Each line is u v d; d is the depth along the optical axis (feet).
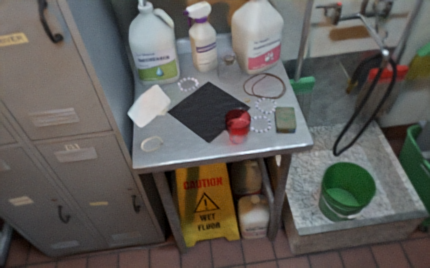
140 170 3.601
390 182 6.023
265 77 4.317
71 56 2.899
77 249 5.761
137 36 3.829
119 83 3.974
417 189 5.748
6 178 4.051
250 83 4.263
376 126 6.373
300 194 6.330
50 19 2.626
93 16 3.230
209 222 5.669
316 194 6.314
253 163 5.949
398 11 4.759
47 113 3.341
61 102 3.270
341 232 5.290
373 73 5.234
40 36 2.723
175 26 4.491
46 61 2.905
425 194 5.538
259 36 3.922
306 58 5.171
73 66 2.978
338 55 5.206
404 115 6.574
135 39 3.837
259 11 3.850
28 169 3.975
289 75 5.389
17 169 3.950
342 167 5.907
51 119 3.416
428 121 5.552
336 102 6.017
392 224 5.309
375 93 5.538
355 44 5.104
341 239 5.519
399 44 4.894
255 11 3.852
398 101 6.234
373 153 6.487
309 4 4.205
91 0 3.235
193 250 5.931
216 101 4.094
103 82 3.273
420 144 5.833
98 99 3.303
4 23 2.604
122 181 4.407
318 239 5.390
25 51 2.807
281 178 4.368
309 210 6.124
